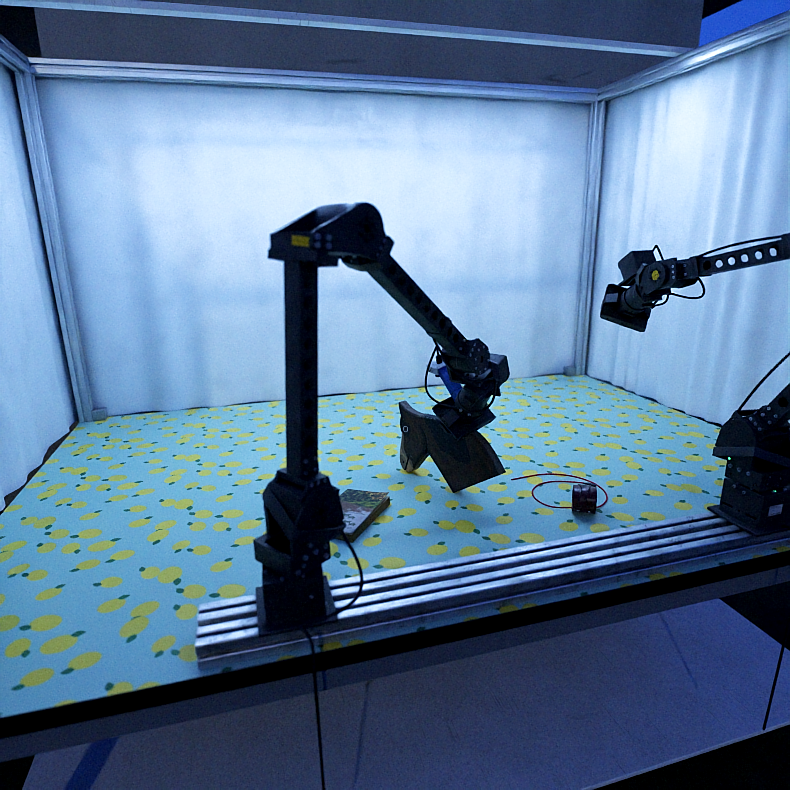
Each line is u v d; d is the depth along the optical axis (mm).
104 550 1035
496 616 841
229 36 1849
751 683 1351
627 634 1531
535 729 1241
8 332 1331
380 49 1985
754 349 1502
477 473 1168
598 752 1181
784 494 971
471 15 2037
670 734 1219
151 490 1284
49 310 1663
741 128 1477
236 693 763
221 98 1689
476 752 1188
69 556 1017
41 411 1540
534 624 881
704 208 1618
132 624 832
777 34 1322
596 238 2132
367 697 1339
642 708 1289
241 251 1826
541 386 2103
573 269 2178
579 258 2154
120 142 1652
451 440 1210
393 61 2008
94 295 1733
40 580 945
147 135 1659
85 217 1670
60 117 1584
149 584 930
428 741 1217
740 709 1278
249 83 1663
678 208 1725
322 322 1968
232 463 1432
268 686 775
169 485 1309
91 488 1300
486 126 1938
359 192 1871
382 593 831
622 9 2181
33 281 1535
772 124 1390
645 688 1346
